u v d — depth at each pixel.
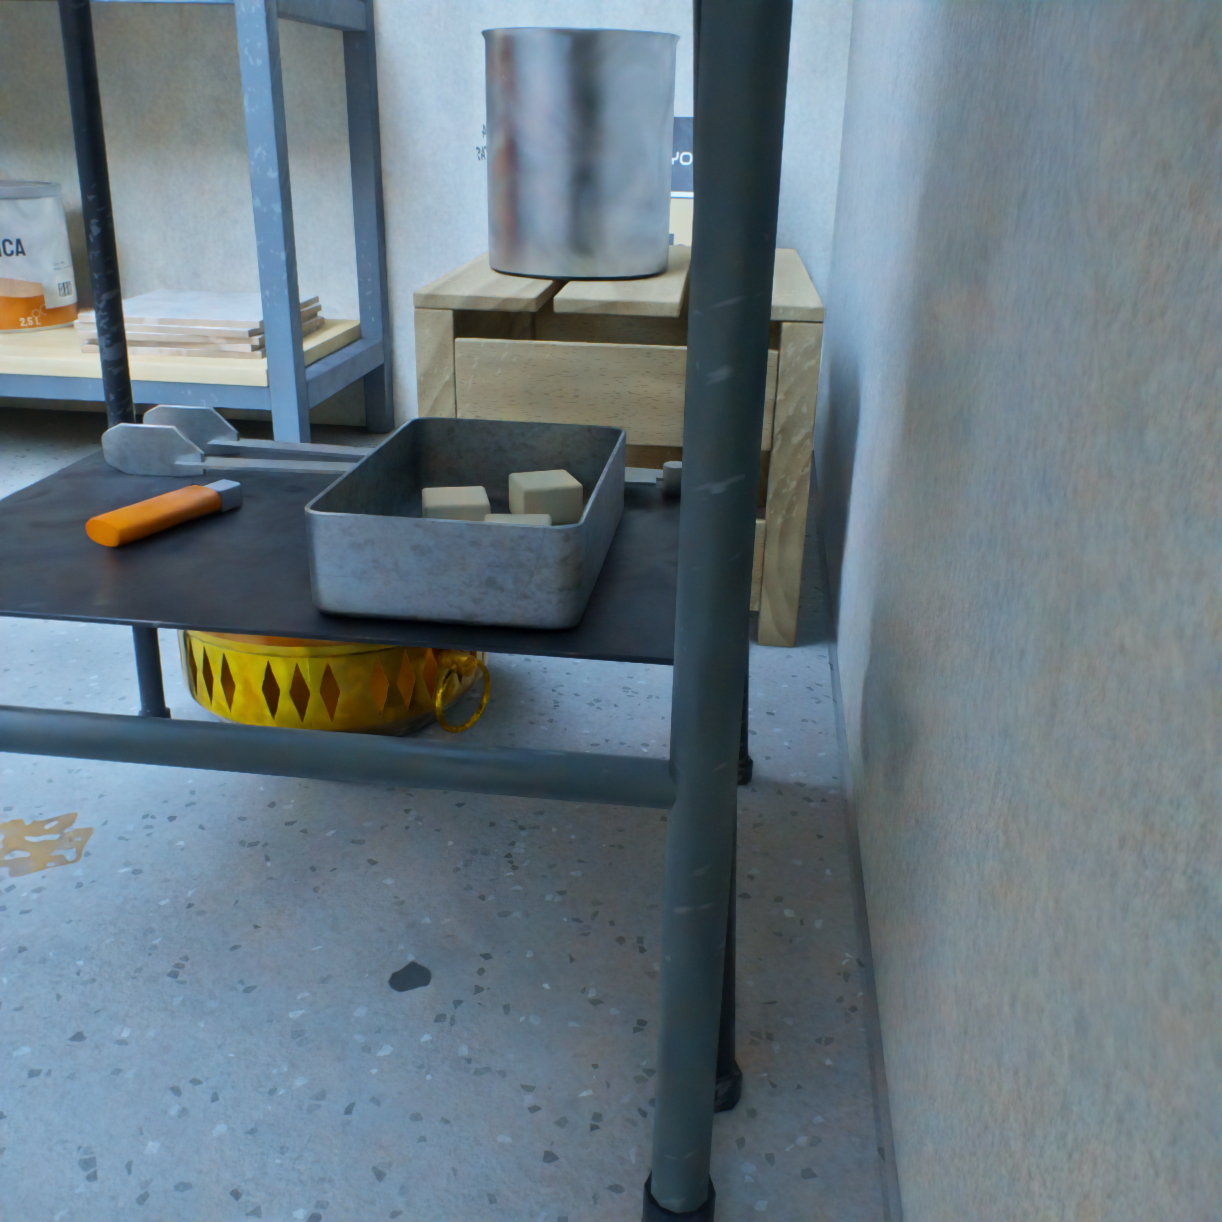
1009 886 0.325
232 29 1.413
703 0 0.273
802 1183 0.474
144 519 0.551
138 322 1.272
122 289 1.552
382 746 0.373
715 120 0.278
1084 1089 0.248
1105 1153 0.232
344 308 1.525
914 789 0.503
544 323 1.259
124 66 1.445
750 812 0.726
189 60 1.433
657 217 0.956
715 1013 0.398
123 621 0.470
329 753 0.373
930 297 0.556
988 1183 0.325
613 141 0.906
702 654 0.337
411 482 0.602
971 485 0.421
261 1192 0.464
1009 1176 0.304
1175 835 0.207
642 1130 0.497
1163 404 0.229
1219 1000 0.185
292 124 1.446
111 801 0.721
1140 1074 0.216
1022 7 0.389
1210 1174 0.184
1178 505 0.217
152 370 1.240
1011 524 0.353
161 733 0.379
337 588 0.467
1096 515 0.267
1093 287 0.283
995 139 0.420
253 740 0.376
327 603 0.470
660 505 0.622
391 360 1.544
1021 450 0.346
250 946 0.600
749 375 0.303
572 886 0.652
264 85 1.118
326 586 0.467
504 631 0.467
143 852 0.673
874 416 0.778
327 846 0.682
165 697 0.848
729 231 0.287
